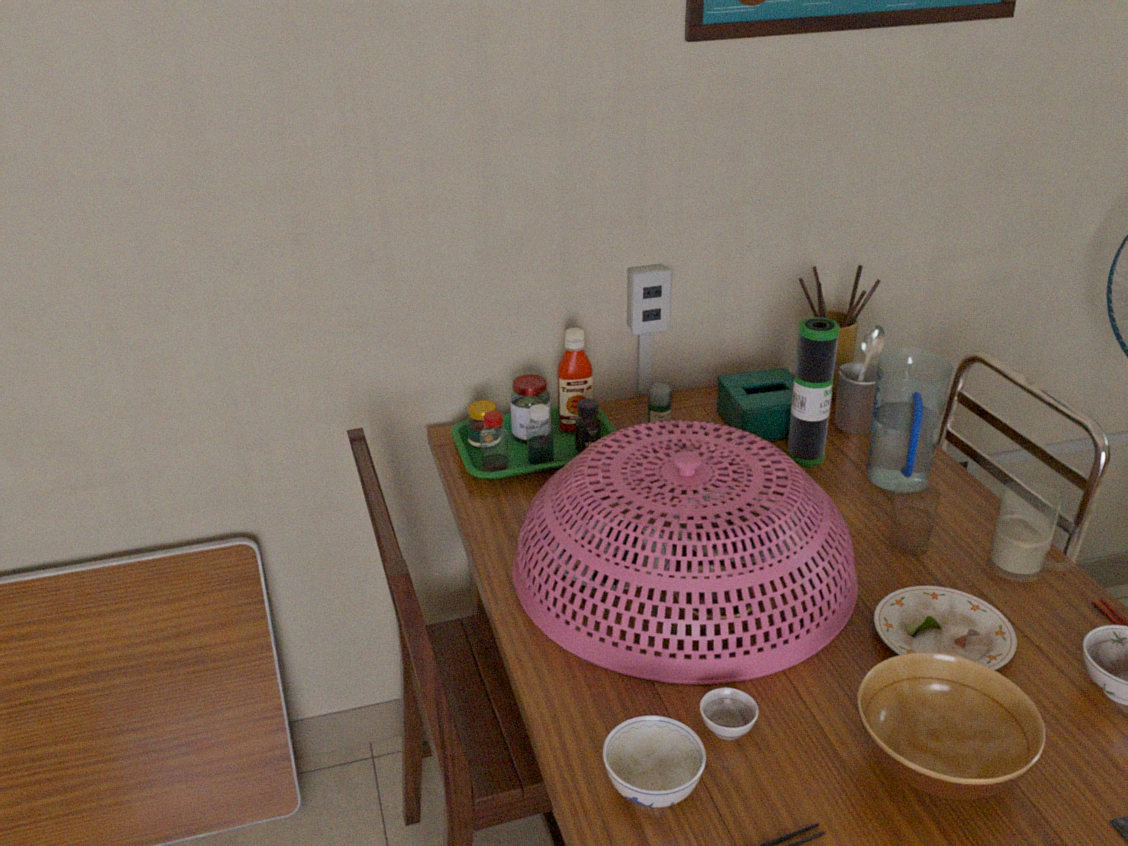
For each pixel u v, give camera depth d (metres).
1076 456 2.524
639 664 1.410
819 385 1.787
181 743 2.060
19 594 1.895
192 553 1.953
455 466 1.883
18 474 1.856
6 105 1.593
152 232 1.730
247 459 1.958
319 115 1.716
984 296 2.237
